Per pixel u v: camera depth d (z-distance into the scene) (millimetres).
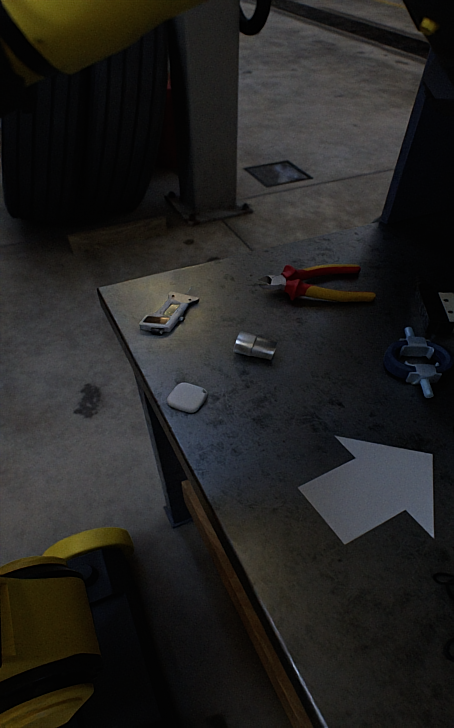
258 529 440
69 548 1064
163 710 868
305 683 356
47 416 1557
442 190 817
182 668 1063
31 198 1977
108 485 1381
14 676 540
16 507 1333
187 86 1971
